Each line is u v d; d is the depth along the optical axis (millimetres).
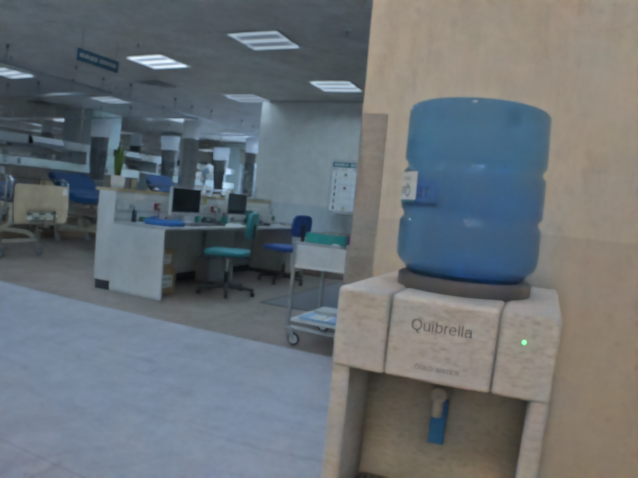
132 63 6645
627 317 948
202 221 6703
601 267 967
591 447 970
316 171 8261
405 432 870
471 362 712
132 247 5392
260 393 3003
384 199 1130
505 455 807
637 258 942
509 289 779
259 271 8117
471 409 828
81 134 10956
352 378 805
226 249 5943
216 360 3536
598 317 969
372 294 766
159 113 10934
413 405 865
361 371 844
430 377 734
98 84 8184
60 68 7149
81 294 5152
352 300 777
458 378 719
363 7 4137
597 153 968
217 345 3902
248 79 7135
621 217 952
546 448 1003
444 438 845
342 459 807
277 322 4858
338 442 792
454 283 778
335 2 4087
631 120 943
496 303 742
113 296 5235
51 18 4539
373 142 1137
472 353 712
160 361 3380
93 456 2045
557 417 996
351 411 820
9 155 8960
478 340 709
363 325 771
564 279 993
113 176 5601
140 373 3107
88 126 10903
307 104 8312
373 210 1138
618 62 949
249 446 2317
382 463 885
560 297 996
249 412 2708
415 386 863
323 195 8219
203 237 7016
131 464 2026
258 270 8124
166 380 3043
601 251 967
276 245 7154
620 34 946
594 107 968
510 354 692
